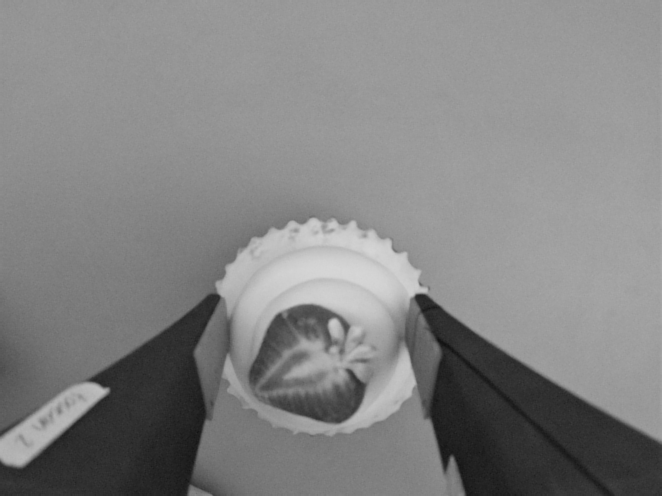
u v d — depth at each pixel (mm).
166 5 151
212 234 162
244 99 156
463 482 66
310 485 175
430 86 157
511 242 164
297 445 172
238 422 171
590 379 172
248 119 157
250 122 157
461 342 86
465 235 163
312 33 154
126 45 152
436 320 97
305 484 175
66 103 154
